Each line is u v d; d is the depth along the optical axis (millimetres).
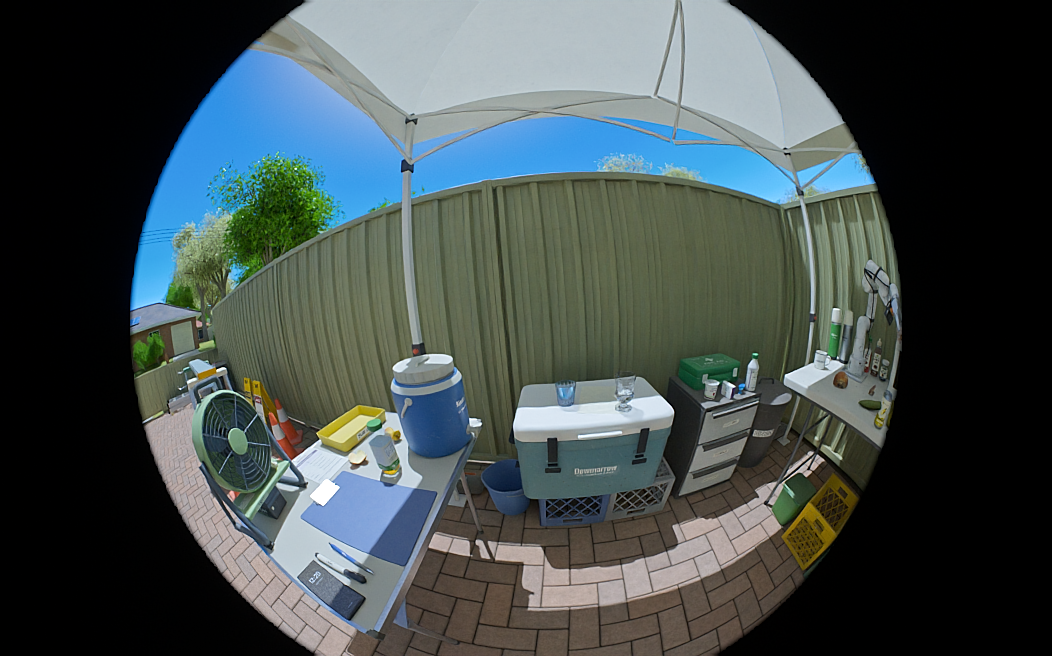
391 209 1243
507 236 1211
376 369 1474
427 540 328
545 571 633
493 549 778
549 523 900
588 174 1082
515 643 261
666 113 677
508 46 481
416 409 573
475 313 1290
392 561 246
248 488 193
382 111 616
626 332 1228
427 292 1331
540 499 872
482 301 1301
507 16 325
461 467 585
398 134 770
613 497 840
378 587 176
